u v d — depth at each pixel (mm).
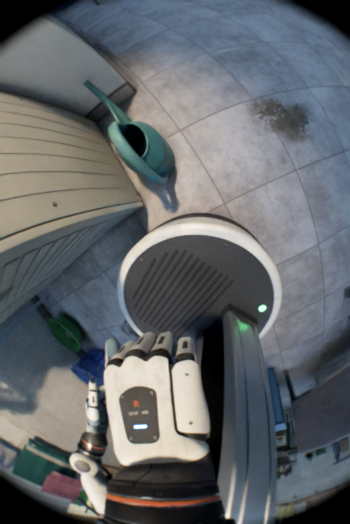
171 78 382
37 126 191
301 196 498
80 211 281
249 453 103
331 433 222
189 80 380
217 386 348
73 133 320
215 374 382
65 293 941
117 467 581
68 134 297
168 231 383
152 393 80
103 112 449
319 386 554
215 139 482
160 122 481
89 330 1053
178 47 285
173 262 413
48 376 807
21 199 159
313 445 245
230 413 178
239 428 143
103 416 226
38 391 645
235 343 314
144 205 626
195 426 59
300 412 519
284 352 830
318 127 352
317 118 333
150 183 587
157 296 464
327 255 558
